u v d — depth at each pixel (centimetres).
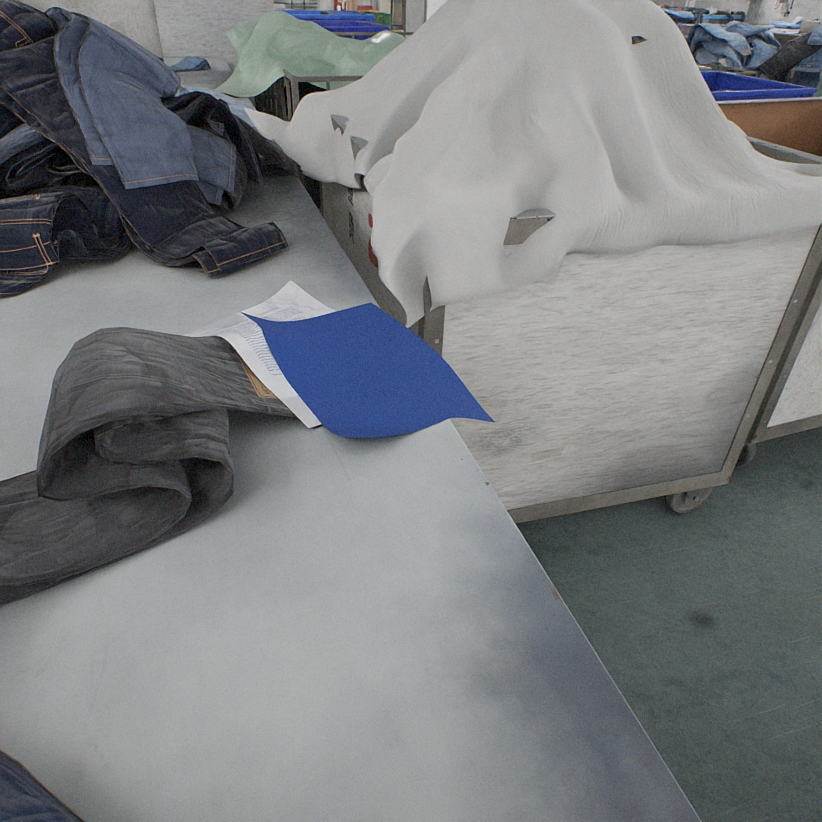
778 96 220.0
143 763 39.2
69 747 39.9
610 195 102.3
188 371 63.6
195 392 60.8
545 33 111.7
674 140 119.1
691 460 146.9
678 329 122.9
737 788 111.6
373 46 252.8
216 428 60.1
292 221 122.8
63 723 41.1
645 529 163.2
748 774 113.6
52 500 56.6
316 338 83.8
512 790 38.5
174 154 107.5
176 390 59.2
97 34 100.1
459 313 107.5
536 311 111.5
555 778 39.1
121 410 54.6
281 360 75.8
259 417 69.4
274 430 67.6
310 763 39.5
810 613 142.9
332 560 53.0
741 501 172.9
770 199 110.1
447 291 98.7
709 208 107.4
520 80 111.3
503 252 103.2
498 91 108.5
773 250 118.2
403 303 99.9
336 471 62.3
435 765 39.6
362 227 146.8
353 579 51.4
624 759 40.2
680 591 147.0
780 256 119.5
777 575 151.8
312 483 60.8
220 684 43.6
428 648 46.4
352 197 153.4
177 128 108.6
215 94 191.2
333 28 490.4
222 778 38.6
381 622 48.1
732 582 149.6
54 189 108.5
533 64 112.3
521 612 49.2
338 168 148.0
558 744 40.8
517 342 114.2
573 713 42.6
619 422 133.2
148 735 40.6
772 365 135.6
